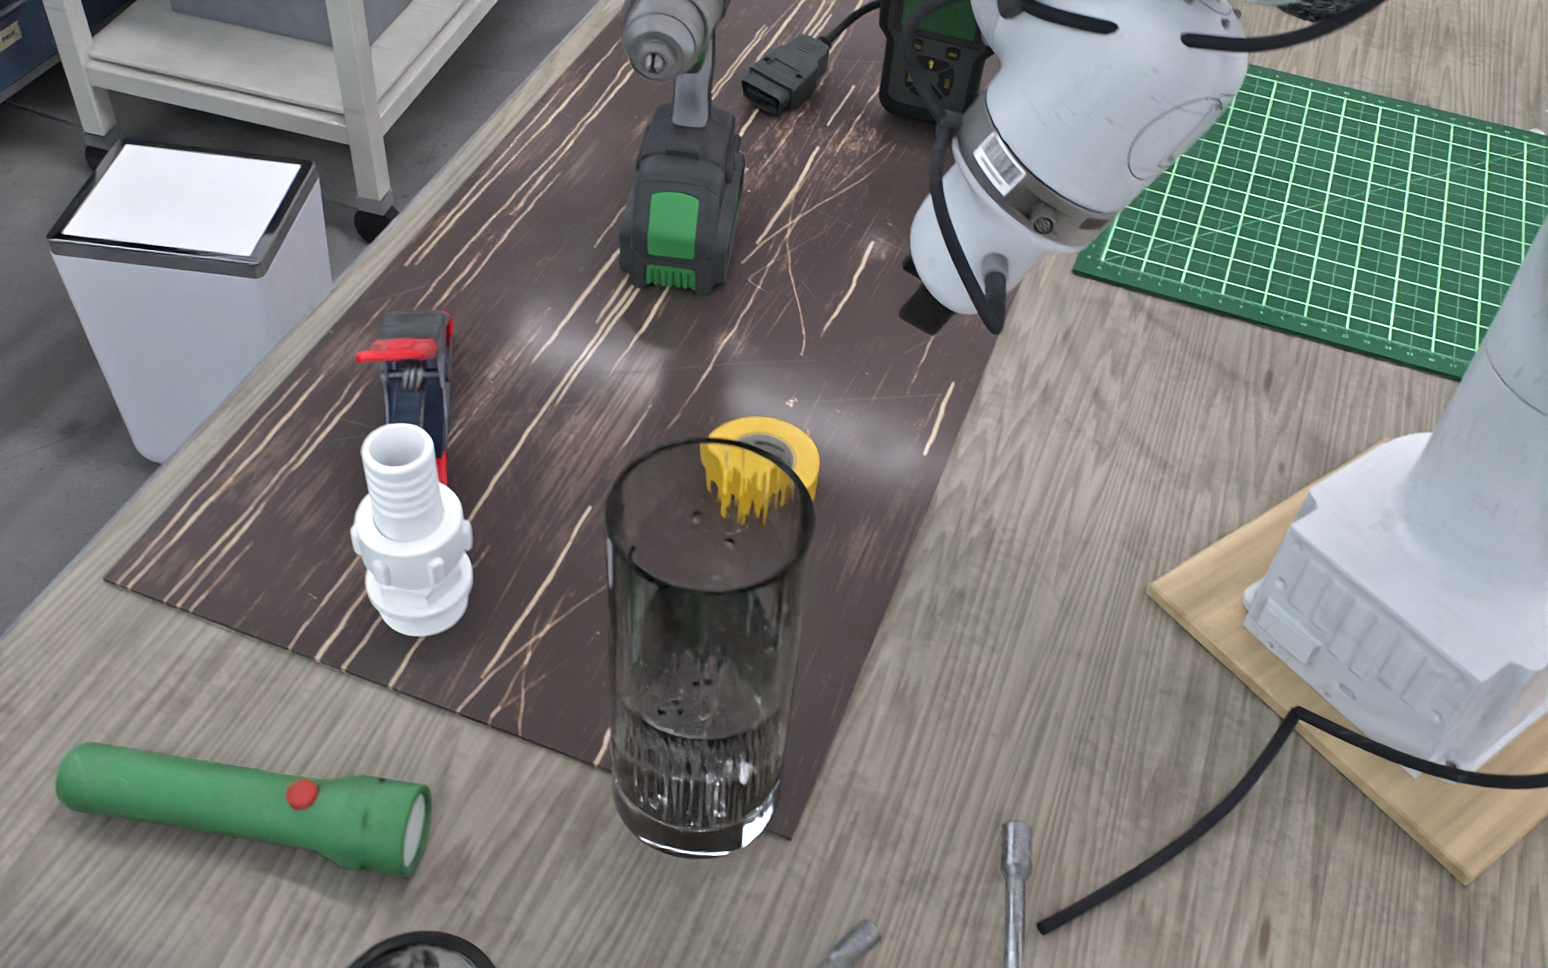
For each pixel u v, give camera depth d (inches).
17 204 85.73
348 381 32.03
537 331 33.52
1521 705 25.65
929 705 27.24
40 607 27.57
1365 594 25.54
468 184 37.19
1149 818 25.86
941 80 38.83
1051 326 34.93
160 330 64.71
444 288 34.36
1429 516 25.73
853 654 27.76
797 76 40.11
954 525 30.37
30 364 76.68
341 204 87.80
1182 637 28.69
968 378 33.29
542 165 37.94
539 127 39.11
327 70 81.80
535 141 38.66
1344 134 41.19
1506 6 47.22
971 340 34.20
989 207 23.89
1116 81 21.98
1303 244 37.52
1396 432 33.10
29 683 26.41
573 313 34.02
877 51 42.78
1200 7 21.88
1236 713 27.52
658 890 24.37
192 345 65.18
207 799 23.80
